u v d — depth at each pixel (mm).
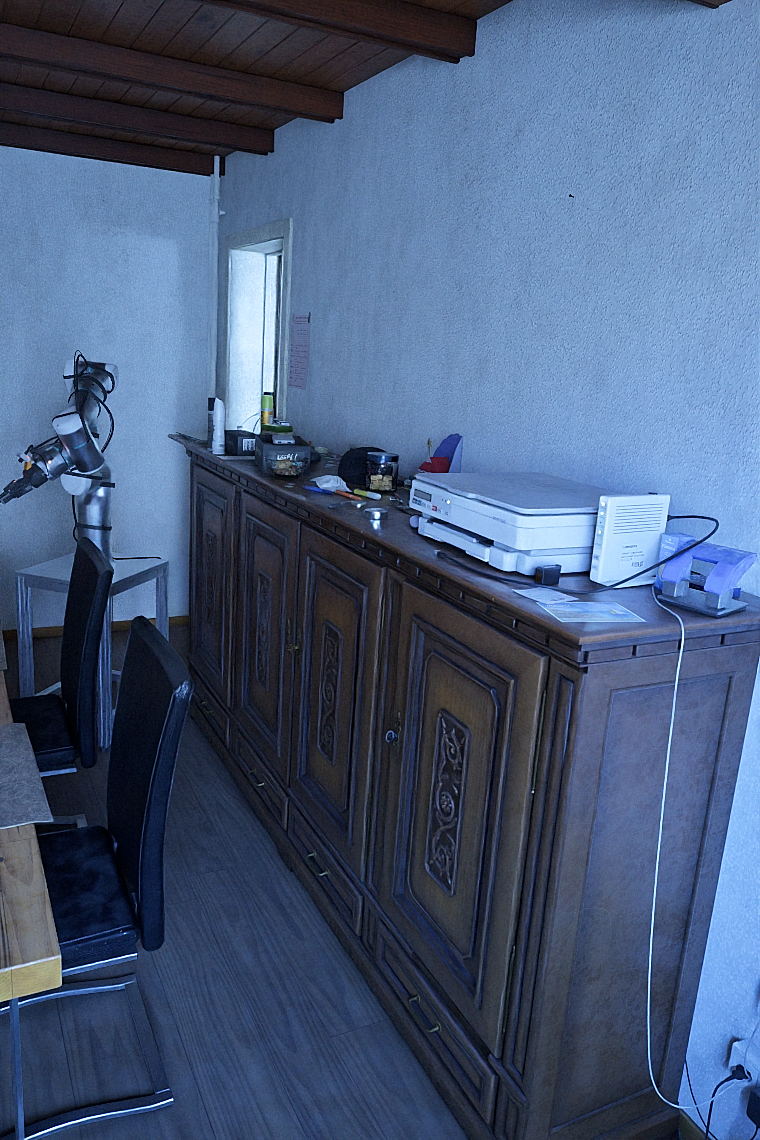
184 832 2883
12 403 4257
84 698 2412
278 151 3678
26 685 3437
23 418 4296
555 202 2085
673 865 1653
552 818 1514
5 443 4288
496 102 2275
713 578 1441
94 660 2396
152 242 4357
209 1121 1829
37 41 2632
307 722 2538
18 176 4026
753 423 1614
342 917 2377
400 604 1974
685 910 1706
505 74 2233
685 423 1760
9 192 4026
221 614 3208
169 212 4357
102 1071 1935
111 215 4242
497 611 1595
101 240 4250
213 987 2206
